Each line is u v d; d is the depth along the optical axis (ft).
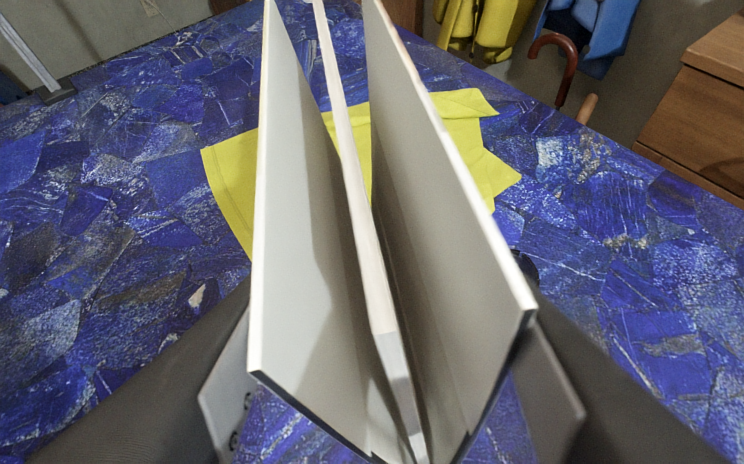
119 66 2.744
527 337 0.283
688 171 2.116
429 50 2.569
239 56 2.700
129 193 2.041
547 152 1.983
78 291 1.727
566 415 0.220
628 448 0.186
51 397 1.472
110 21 7.478
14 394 1.489
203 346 0.248
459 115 2.123
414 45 2.615
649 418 0.199
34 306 1.701
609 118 3.614
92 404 1.447
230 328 0.269
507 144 2.035
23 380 1.518
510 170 1.909
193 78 2.592
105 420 0.198
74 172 2.164
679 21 2.806
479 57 4.450
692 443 0.187
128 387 0.218
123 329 1.608
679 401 1.307
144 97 2.512
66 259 1.831
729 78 1.749
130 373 1.502
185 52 2.782
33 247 1.886
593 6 2.648
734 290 1.507
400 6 4.421
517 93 2.258
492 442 1.281
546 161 1.949
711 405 1.294
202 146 2.205
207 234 1.851
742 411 1.277
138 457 0.182
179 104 2.442
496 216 1.785
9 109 2.550
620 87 3.384
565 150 1.981
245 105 2.386
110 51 7.779
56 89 2.569
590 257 1.632
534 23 3.697
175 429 0.201
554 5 2.812
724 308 1.471
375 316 0.276
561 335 0.258
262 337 0.274
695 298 1.501
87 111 2.473
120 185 2.079
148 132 2.311
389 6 4.329
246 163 2.069
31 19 6.784
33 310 1.690
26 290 1.750
